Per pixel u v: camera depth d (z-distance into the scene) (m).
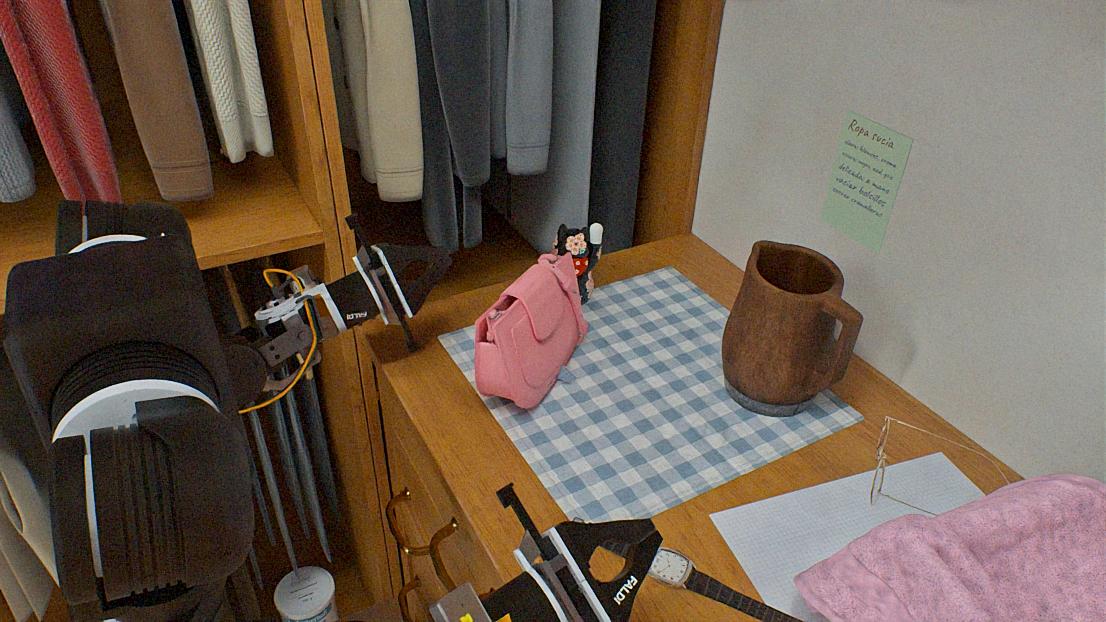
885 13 0.890
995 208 0.835
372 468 1.250
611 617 0.568
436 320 1.097
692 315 1.120
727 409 0.962
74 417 0.481
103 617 0.477
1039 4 0.744
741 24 1.094
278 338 0.843
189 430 0.462
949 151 0.864
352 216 0.886
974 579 0.613
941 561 0.607
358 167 1.595
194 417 0.474
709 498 0.847
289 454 1.429
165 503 0.439
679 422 0.941
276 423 1.458
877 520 0.829
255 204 1.047
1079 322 0.788
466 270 1.450
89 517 0.434
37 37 0.811
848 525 0.822
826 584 0.685
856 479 0.875
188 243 0.595
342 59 1.132
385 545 1.372
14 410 1.254
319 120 0.921
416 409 0.949
